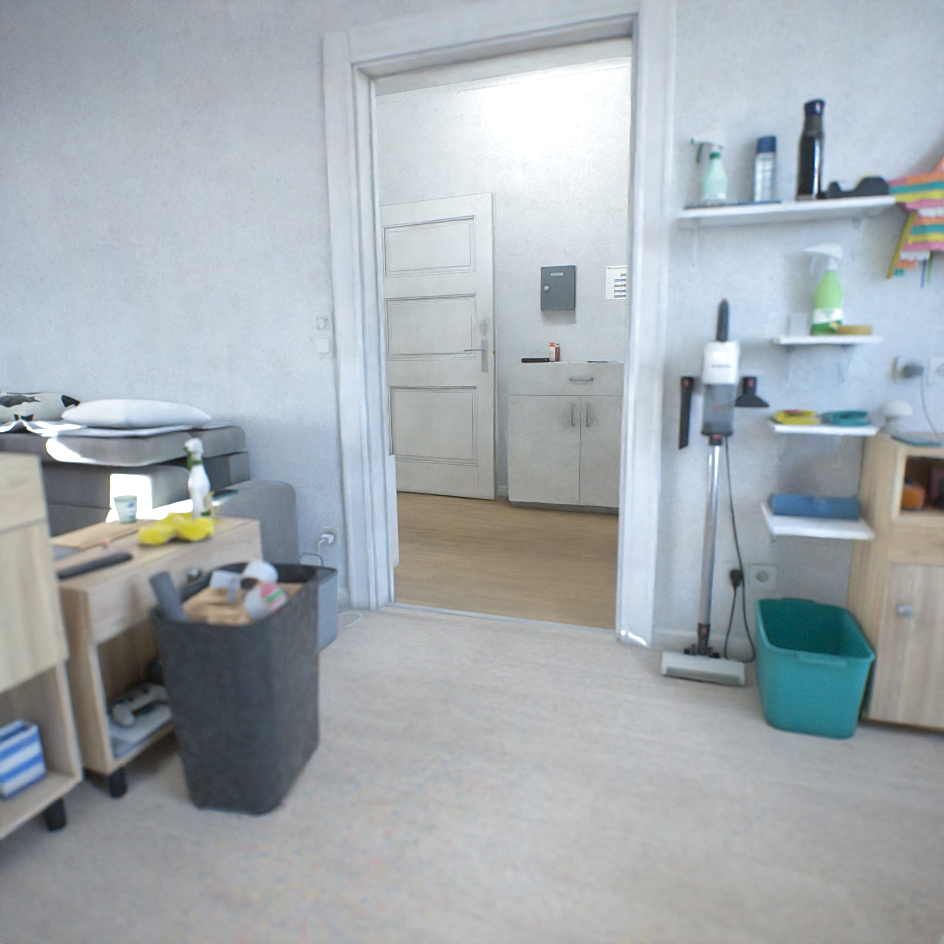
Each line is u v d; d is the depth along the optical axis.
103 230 2.748
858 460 1.957
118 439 2.159
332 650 2.294
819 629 2.012
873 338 1.720
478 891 1.256
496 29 2.052
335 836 1.407
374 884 1.276
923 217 1.698
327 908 1.220
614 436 3.936
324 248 2.417
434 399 4.555
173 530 1.684
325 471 2.602
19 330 3.028
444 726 1.819
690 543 2.174
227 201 2.518
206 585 1.630
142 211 2.662
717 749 1.689
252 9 2.331
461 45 2.112
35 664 1.306
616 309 4.144
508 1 2.019
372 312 2.455
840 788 1.525
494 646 2.306
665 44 1.901
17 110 2.785
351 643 2.347
